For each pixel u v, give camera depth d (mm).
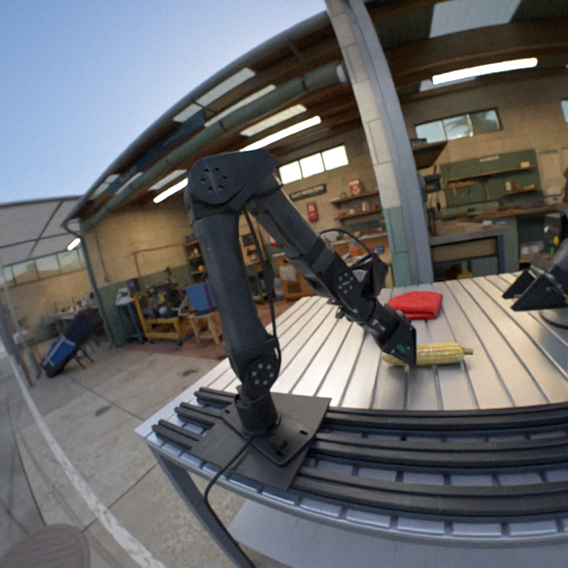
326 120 3137
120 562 569
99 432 1475
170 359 2798
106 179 2311
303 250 361
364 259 431
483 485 197
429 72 1997
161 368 2567
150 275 4540
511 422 238
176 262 5176
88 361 3269
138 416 1665
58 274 6848
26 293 5776
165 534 724
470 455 219
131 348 3559
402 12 1288
